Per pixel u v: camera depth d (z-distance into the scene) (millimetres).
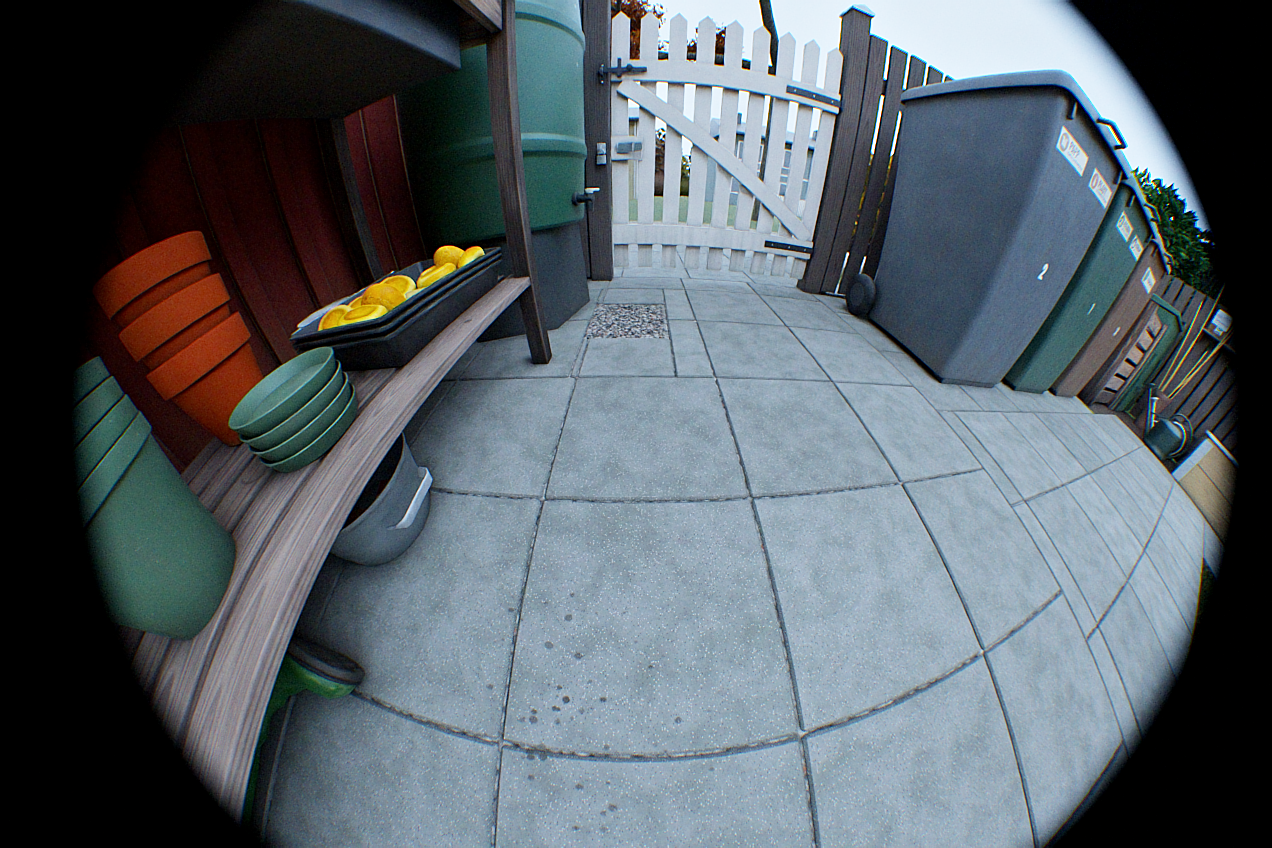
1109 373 639
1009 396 769
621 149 925
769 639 301
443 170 489
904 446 556
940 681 215
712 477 497
